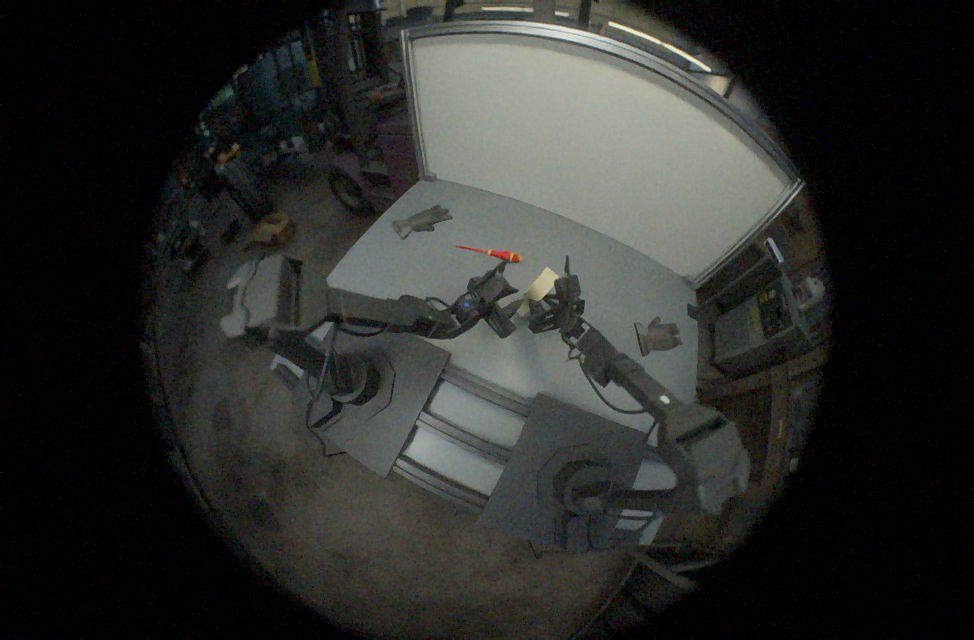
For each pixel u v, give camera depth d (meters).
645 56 0.228
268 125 1.330
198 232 1.733
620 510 0.408
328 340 0.588
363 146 1.178
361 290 0.715
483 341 0.656
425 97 0.616
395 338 0.602
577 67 0.368
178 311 1.377
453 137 0.760
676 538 0.781
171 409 0.840
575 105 0.484
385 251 0.788
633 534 0.172
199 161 1.623
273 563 0.541
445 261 0.772
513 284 0.741
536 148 0.683
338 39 0.427
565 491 0.382
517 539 0.919
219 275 1.628
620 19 2.050
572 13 2.552
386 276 0.741
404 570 0.776
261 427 1.067
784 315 0.660
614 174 0.630
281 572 0.518
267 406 1.142
